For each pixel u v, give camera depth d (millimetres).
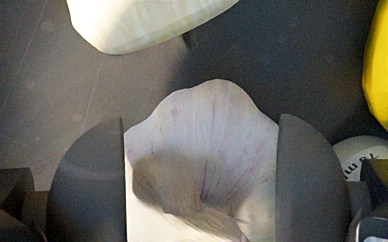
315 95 148
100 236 58
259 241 100
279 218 61
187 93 112
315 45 145
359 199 73
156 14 76
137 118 132
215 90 109
